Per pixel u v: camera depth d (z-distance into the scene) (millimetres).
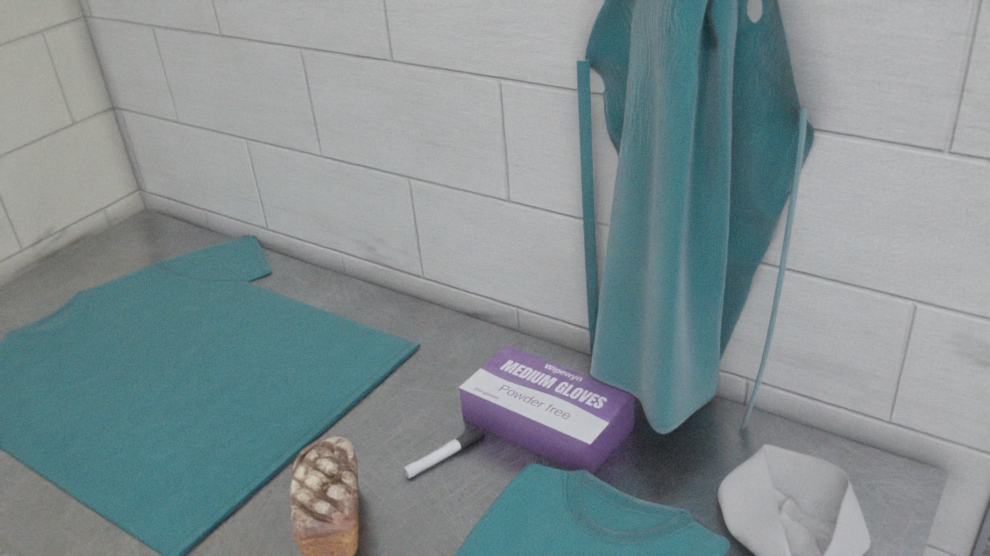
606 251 1195
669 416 1140
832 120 1028
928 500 1115
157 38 1686
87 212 1911
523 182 1347
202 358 1489
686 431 1259
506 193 1378
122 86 1839
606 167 1246
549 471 1137
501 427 1264
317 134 1561
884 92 977
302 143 1597
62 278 1763
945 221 1011
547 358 1426
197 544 1147
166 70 1721
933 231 1025
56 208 1846
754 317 1231
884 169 1021
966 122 943
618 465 1213
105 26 1765
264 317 1580
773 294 1194
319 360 1460
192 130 1773
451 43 1290
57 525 1191
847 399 1211
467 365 1427
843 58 985
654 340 1108
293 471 1133
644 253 1133
